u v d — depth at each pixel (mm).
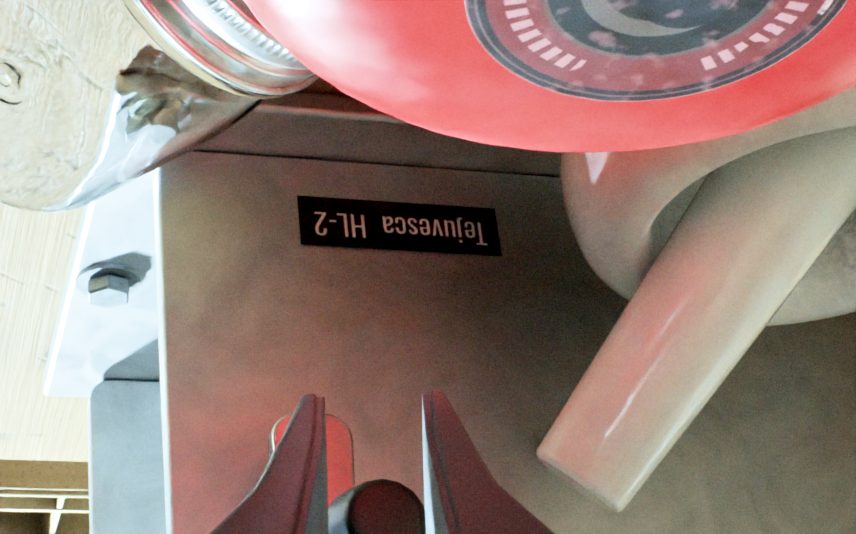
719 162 371
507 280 495
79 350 586
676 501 475
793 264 399
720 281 394
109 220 513
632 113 286
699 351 393
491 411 472
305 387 458
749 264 395
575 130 291
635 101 282
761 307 398
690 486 479
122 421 601
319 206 487
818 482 493
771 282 397
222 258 470
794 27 268
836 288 441
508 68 272
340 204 490
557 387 482
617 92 280
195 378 450
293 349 463
